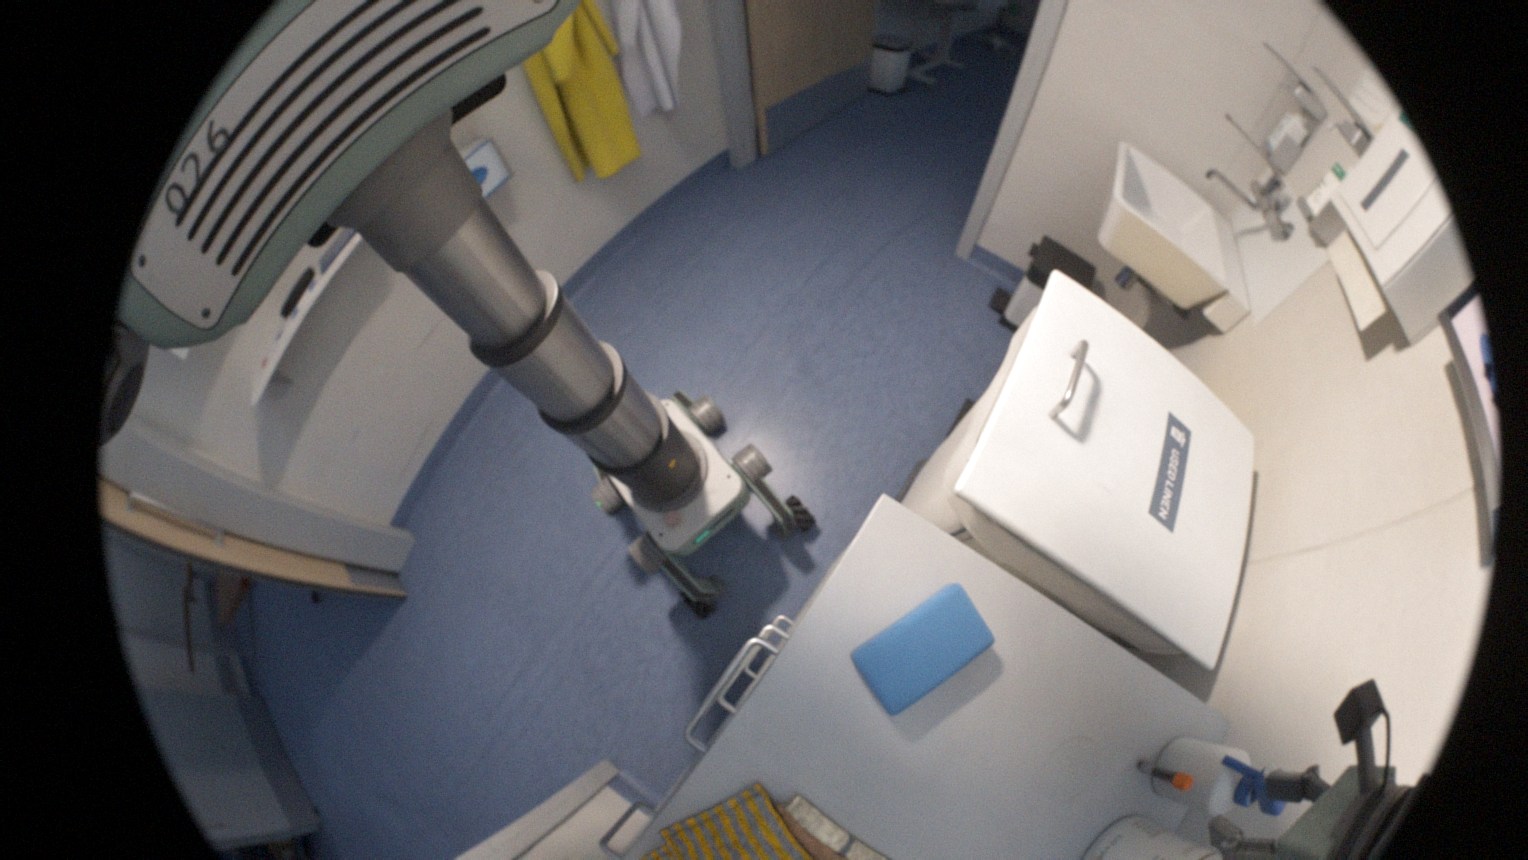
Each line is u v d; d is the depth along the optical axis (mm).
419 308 944
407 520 1257
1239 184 553
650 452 668
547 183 1108
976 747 297
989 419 408
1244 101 338
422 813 870
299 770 752
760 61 1302
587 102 904
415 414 1123
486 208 243
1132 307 1227
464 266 244
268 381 457
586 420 497
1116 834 231
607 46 780
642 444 631
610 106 979
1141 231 615
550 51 629
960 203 1727
